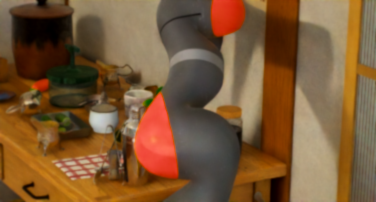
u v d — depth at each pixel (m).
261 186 3.169
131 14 3.905
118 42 4.030
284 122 3.122
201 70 2.552
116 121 3.382
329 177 2.988
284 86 3.097
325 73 2.938
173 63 2.597
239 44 3.298
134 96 3.582
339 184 2.886
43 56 3.910
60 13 3.900
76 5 4.317
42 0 3.939
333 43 2.889
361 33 2.734
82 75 3.623
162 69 3.755
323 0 2.902
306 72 3.015
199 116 2.443
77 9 4.313
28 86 3.882
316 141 3.018
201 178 2.450
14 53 3.961
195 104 2.562
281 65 3.096
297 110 3.078
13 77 3.995
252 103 3.280
